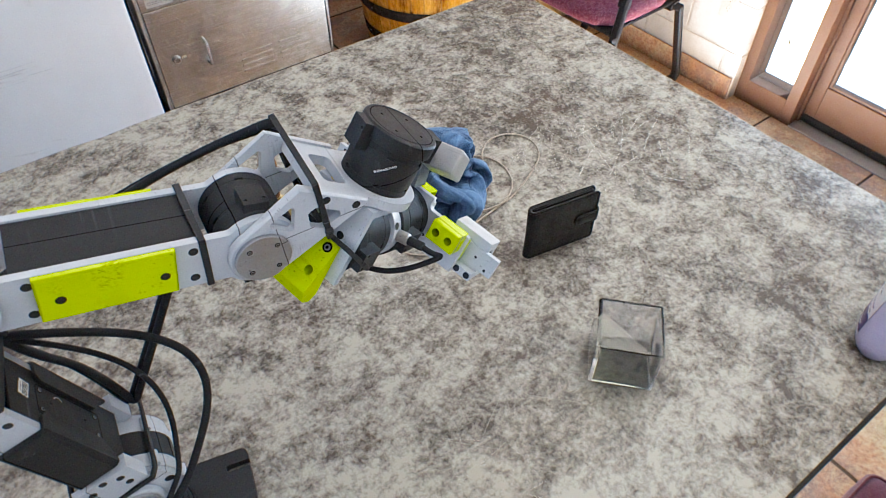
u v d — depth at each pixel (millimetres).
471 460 784
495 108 1262
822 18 2410
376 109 519
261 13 2356
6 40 1872
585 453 790
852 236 1034
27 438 487
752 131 1215
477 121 1234
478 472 774
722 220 1058
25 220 441
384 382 856
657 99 1283
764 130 2690
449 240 617
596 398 841
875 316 847
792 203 1085
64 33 1952
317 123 1229
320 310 935
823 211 1072
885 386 853
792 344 897
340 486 763
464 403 835
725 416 824
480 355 884
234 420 819
